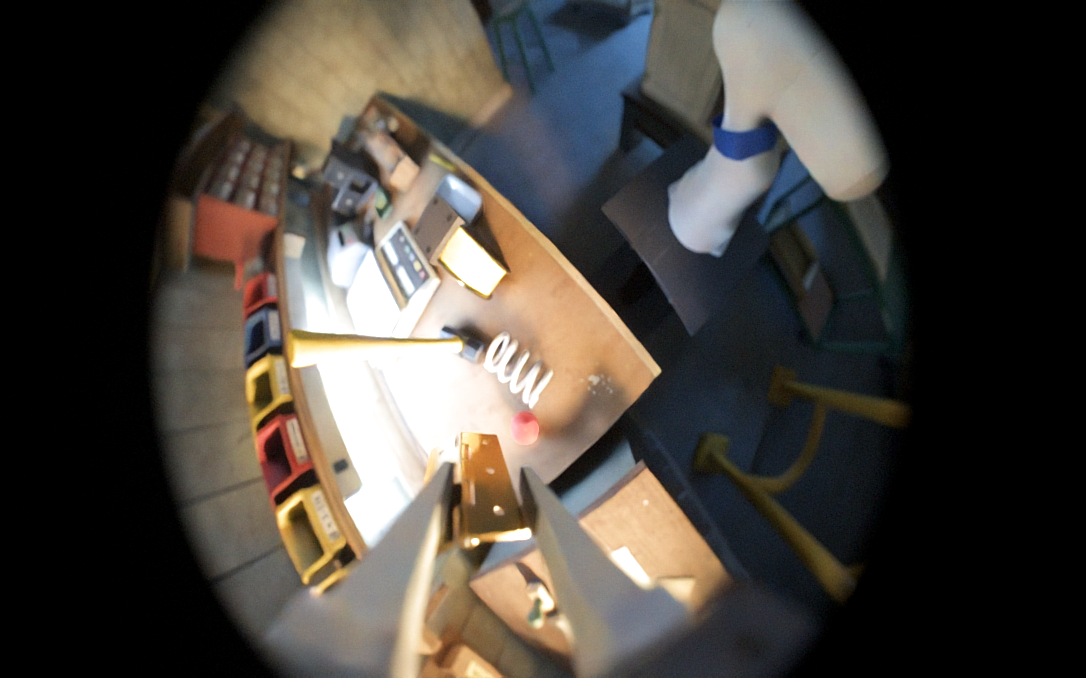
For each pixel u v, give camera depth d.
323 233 0.749
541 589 0.321
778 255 0.755
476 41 0.963
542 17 1.429
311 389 0.294
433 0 0.591
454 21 0.769
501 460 0.112
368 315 0.516
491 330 0.490
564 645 0.319
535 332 0.460
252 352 0.249
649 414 1.172
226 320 0.243
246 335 0.224
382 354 0.256
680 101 0.642
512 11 0.839
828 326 0.639
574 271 0.438
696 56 0.424
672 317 1.143
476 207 0.510
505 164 1.484
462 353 0.456
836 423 0.655
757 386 0.949
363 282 0.530
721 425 1.023
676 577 0.263
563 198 1.349
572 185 1.331
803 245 0.693
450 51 0.922
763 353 0.940
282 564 0.150
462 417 0.511
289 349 0.142
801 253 0.719
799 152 0.093
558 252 0.448
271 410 0.201
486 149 1.542
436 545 0.058
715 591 0.231
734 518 0.933
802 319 0.718
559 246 1.353
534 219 1.406
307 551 0.174
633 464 0.353
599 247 1.279
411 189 0.593
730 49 0.092
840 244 0.646
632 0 0.877
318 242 0.689
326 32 0.368
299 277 0.388
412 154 0.605
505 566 0.367
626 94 0.828
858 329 0.583
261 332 0.256
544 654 0.332
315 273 0.648
